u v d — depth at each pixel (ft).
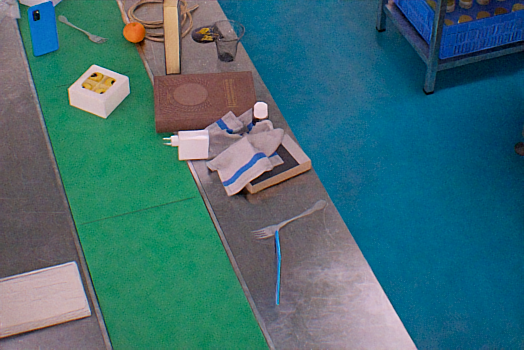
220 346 6.381
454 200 10.971
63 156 7.790
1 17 9.289
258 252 7.055
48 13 8.619
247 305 6.661
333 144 11.681
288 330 6.506
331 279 6.866
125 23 9.224
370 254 10.322
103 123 8.117
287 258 7.015
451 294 9.897
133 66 8.728
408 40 12.710
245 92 8.284
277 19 13.678
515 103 12.337
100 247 7.043
